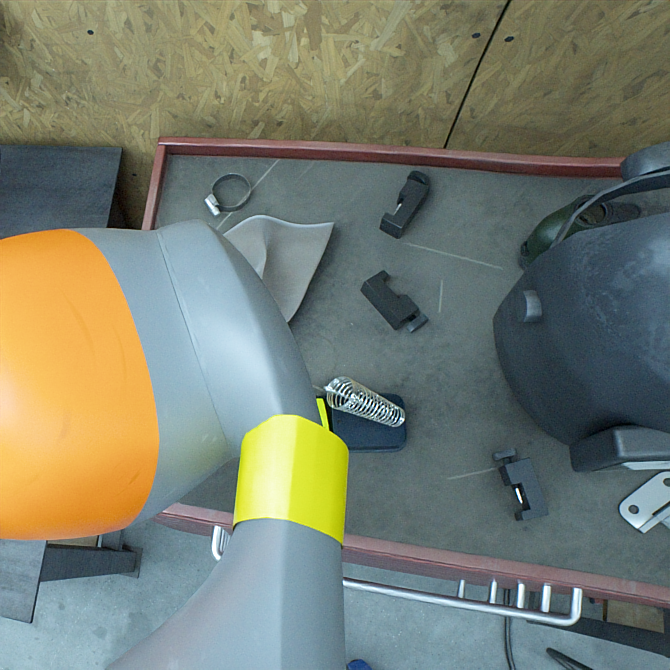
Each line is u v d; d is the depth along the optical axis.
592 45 0.629
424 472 0.712
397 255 0.764
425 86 0.719
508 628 1.444
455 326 0.733
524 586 0.860
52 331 0.229
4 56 0.812
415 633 1.501
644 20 0.607
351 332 0.760
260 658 0.198
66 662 1.679
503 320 0.640
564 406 0.576
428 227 0.762
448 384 0.723
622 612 1.100
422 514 0.704
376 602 1.534
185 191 0.845
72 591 1.710
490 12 0.607
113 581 1.690
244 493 0.233
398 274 0.760
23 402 0.224
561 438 0.637
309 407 0.242
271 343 0.238
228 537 1.077
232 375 0.241
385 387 0.739
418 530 0.702
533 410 0.642
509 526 0.680
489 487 0.693
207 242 0.252
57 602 1.714
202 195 0.838
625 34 0.618
